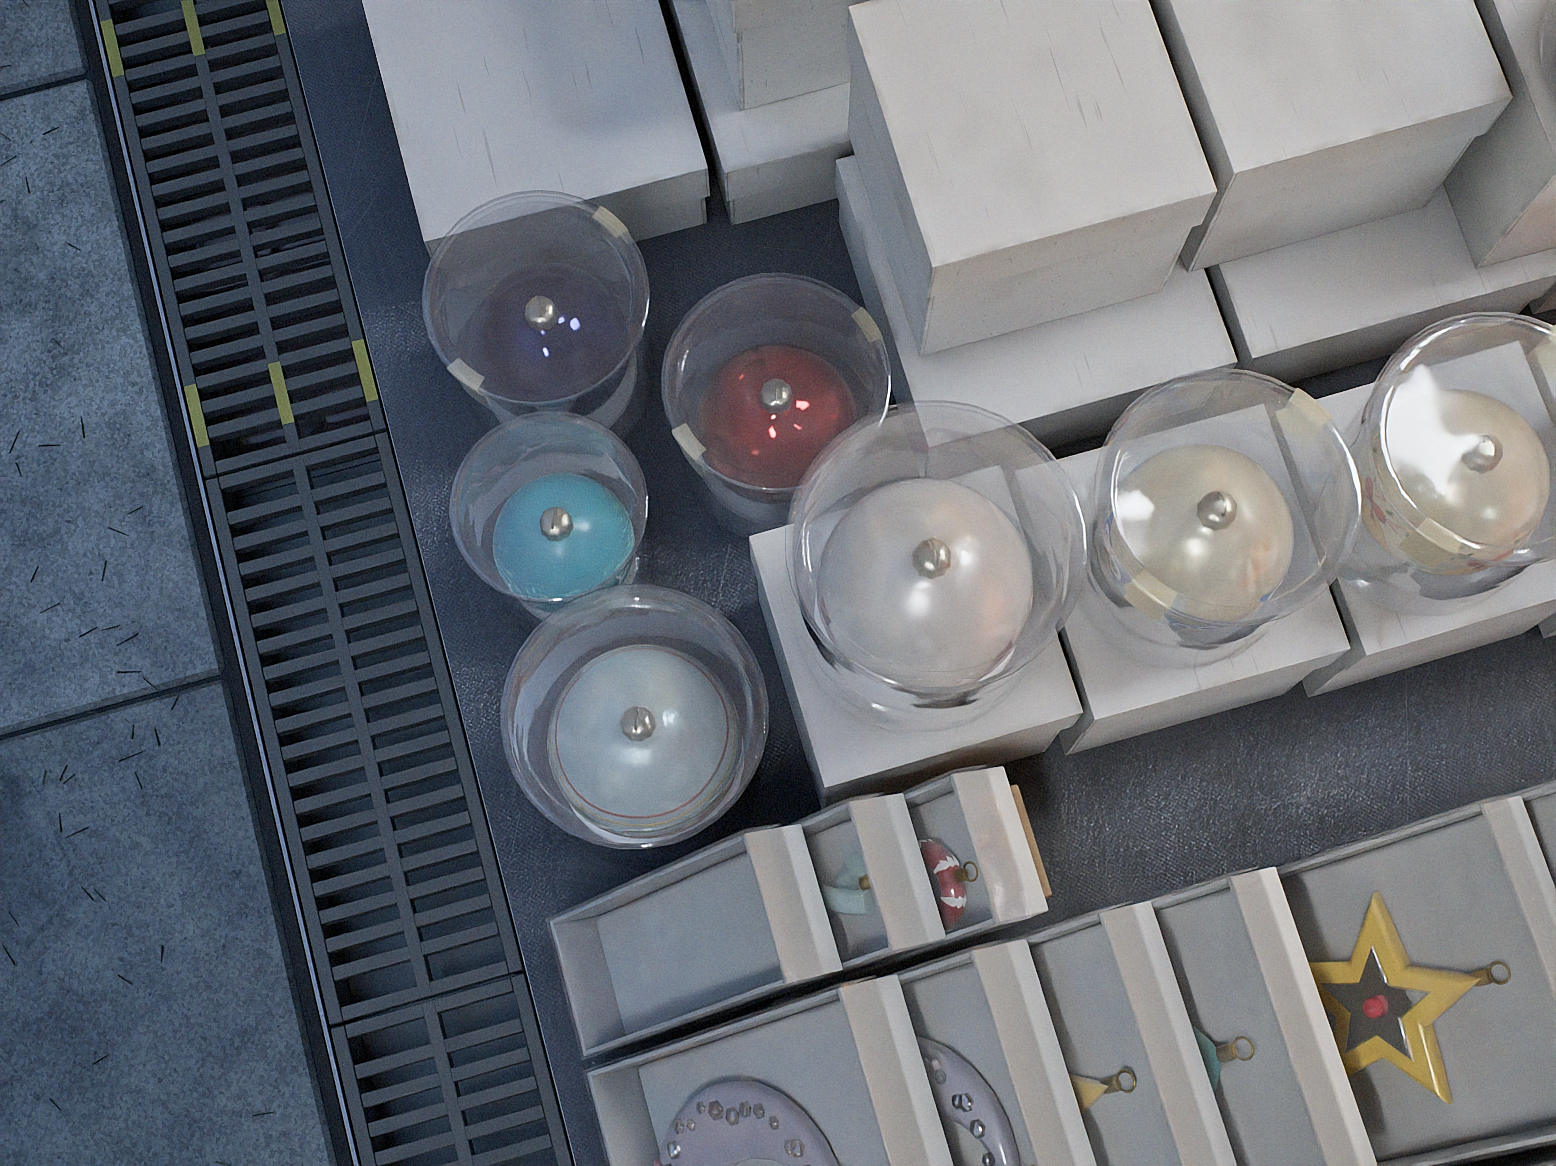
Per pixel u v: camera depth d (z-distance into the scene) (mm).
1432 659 910
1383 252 894
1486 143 850
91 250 1934
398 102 914
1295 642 815
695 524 931
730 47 882
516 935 1796
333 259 1930
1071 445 939
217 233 1946
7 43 1986
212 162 1967
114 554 1864
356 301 1939
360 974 1780
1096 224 788
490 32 922
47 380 1904
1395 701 910
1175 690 810
